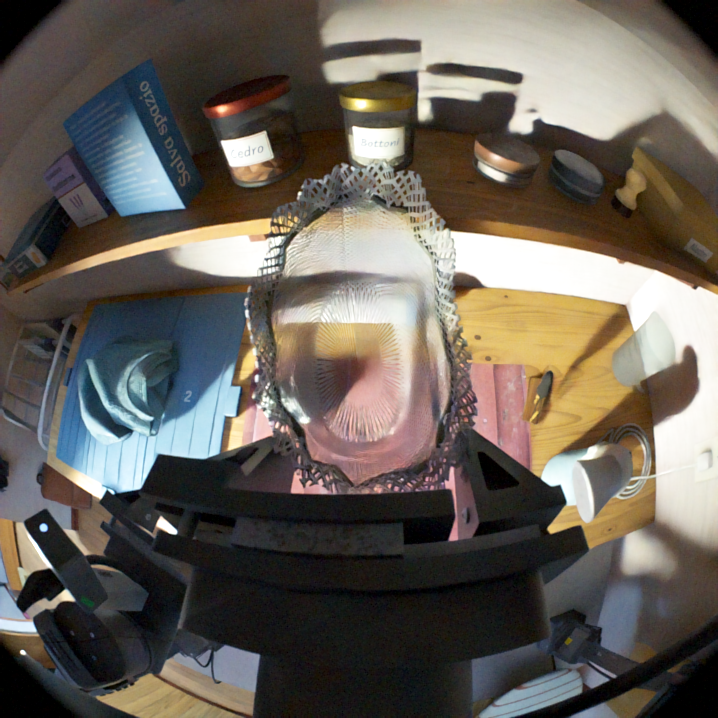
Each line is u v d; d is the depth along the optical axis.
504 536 0.059
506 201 0.260
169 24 0.133
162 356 0.563
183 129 0.314
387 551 0.056
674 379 0.414
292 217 0.121
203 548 0.055
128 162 0.220
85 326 0.701
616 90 0.172
